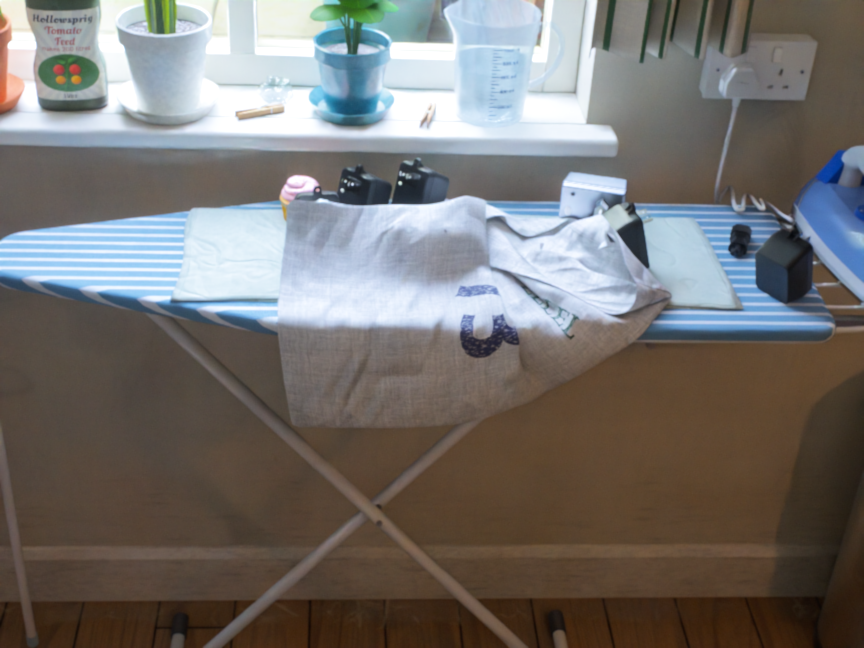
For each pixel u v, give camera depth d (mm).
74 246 1704
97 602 2340
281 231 1759
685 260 1747
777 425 2226
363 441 2194
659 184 1953
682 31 1723
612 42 1700
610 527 2335
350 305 1609
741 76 1800
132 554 2290
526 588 2387
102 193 1908
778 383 2176
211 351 2074
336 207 1666
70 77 1802
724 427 2222
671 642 2328
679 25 1727
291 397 1631
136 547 2291
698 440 2235
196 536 2290
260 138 1809
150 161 1884
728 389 2177
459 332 1590
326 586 2355
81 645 2254
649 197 1965
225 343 2067
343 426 1659
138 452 2179
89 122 1808
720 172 1891
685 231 1813
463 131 1844
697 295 1673
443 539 2328
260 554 2307
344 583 2353
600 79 1854
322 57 1796
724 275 1718
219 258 1691
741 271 1737
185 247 1709
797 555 2381
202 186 1911
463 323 1594
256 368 2098
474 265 1672
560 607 2386
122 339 2052
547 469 2251
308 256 1657
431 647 2290
